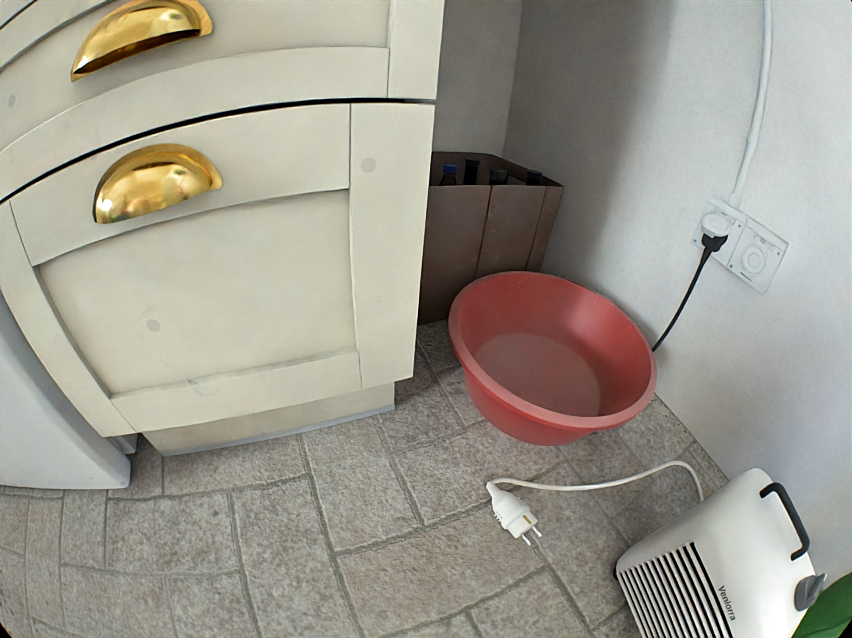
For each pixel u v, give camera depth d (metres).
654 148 0.449
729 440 0.379
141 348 0.211
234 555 0.283
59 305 0.149
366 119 0.186
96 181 0.123
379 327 0.300
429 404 0.517
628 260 0.575
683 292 0.466
